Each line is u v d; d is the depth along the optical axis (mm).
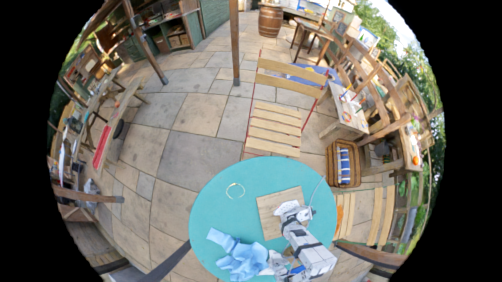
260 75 587
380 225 752
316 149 1211
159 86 1528
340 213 542
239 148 1195
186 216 935
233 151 1182
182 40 1733
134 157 1110
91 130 1228
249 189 386
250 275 220
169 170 1089
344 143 1059
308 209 286
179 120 1297
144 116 1322
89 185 654
